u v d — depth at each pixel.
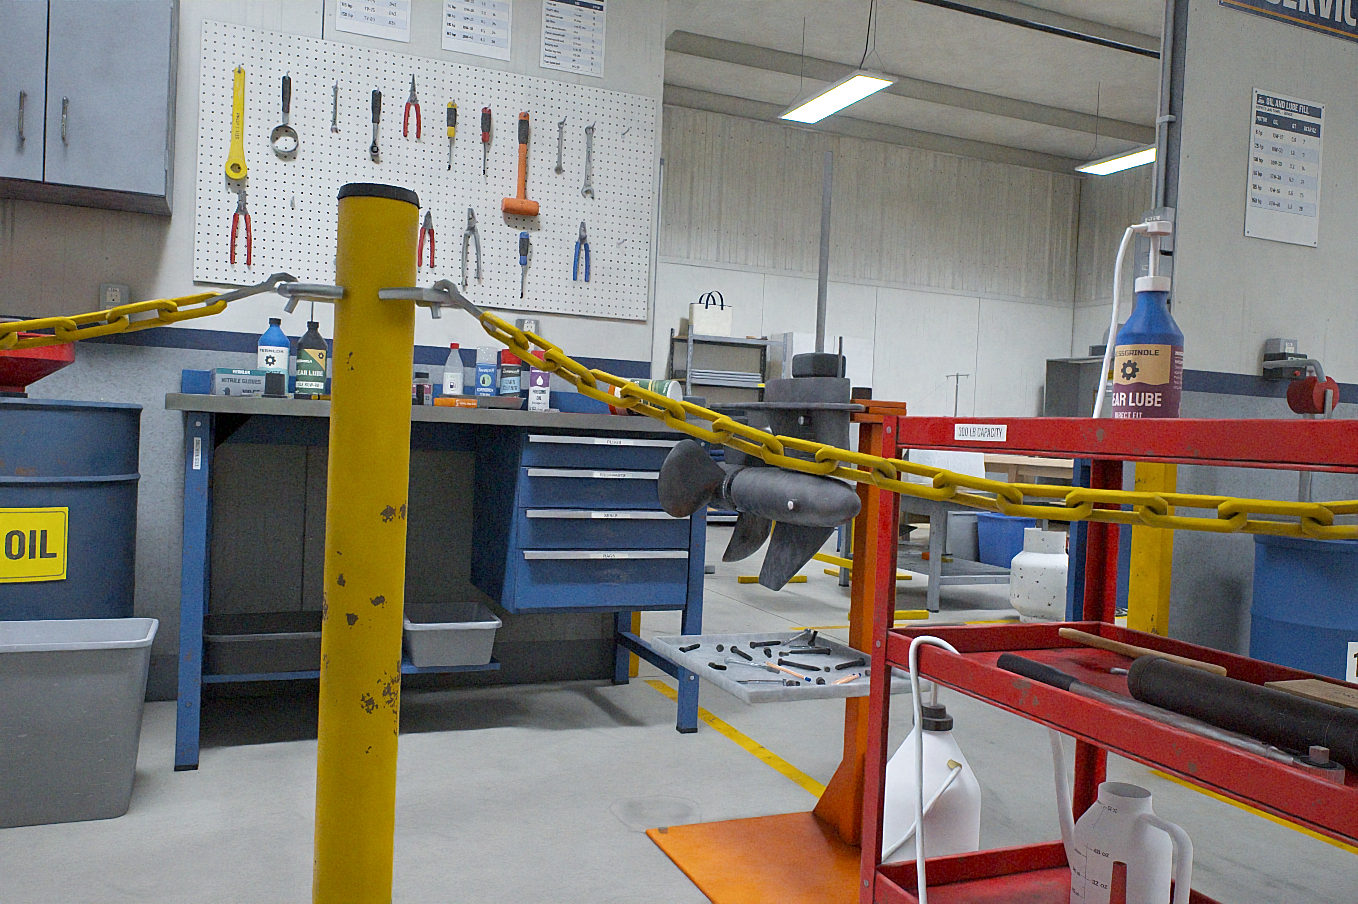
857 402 2.104
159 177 2.764
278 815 2.257
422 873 2.001
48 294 2.941
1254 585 2.842
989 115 9.856
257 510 3.172
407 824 2.240
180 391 3.079
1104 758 1.675
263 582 3.186
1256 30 2.968
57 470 2.458
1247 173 2.975
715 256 10.061
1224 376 2.972
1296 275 3.067
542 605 2.817
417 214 0.671
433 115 3.314
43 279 2.935
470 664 2.869
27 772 2.125
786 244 10.344
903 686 1.926
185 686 2.502
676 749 2.854
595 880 2.005
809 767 2.750
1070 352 11.759
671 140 9.843
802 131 10.369
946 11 7.829
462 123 3.350
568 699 3.325
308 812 2.282
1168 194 2.918
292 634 2.667
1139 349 1.421
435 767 2.616
